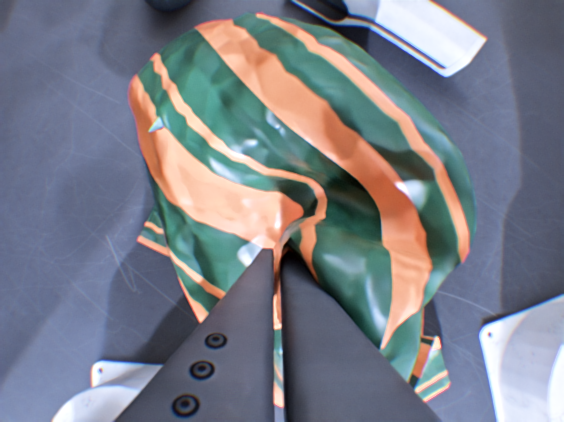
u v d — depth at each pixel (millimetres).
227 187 133
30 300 289
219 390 50
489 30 341
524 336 234
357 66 97
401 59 334
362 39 342
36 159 328
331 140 105
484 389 250
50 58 363
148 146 150
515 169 298
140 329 279
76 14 379
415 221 103
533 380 200
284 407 58
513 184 294
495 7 350
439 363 233
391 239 104
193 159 130
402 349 122
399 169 102
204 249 152
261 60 113
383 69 98
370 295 74
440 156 95
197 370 53
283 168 125
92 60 356
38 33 377
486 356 253
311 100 102
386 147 100
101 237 302
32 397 265
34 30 379
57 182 319
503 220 286
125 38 361
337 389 51
